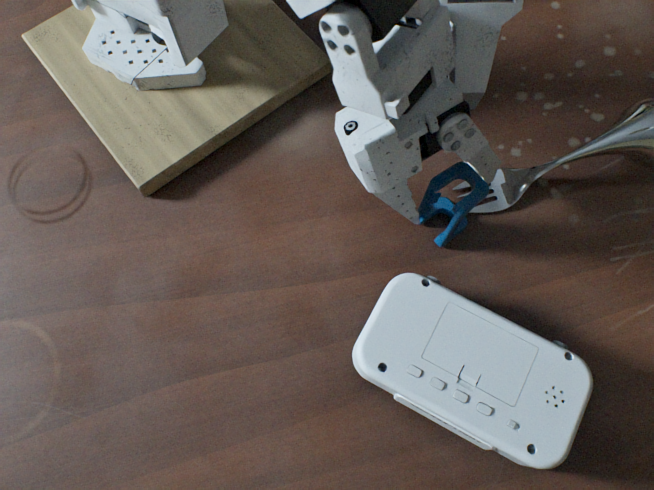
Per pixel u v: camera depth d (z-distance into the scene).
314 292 0.373
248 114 0.402
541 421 0.306
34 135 0.415
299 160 0.408
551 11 0.456
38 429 0.343
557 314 0.368
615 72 0.434
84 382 0.353
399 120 0.287
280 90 0.409
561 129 0.417
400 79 0.258
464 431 0.312
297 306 0.370
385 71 0.251
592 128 0.417
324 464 0.336
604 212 0.393
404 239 0.386
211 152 0.406
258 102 0.405
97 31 0.409
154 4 0.320
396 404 0.348
